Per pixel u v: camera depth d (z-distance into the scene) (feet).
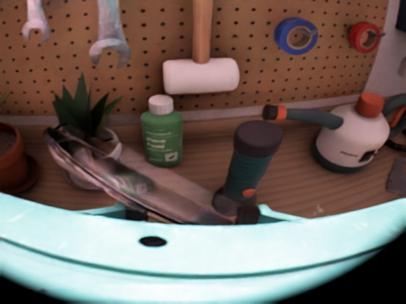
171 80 1.172
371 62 1.489
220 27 1.274
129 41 1.271
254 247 0.182
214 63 1.208
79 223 0.230
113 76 1.365
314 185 1.218
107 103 1.453
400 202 0.208
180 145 1.389
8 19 1.136
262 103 1.559
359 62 1.477
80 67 1.320
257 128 0.885
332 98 1.710
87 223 0.233
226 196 1.059
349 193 1.101
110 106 1.234
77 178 1.256
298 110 1.231
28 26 1.011
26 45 1.222
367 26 1.145
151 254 0.173
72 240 0.183
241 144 0.848
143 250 0.181
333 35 1.350
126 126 1.589
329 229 0.194
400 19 1.359
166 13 1.214
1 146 1.193
